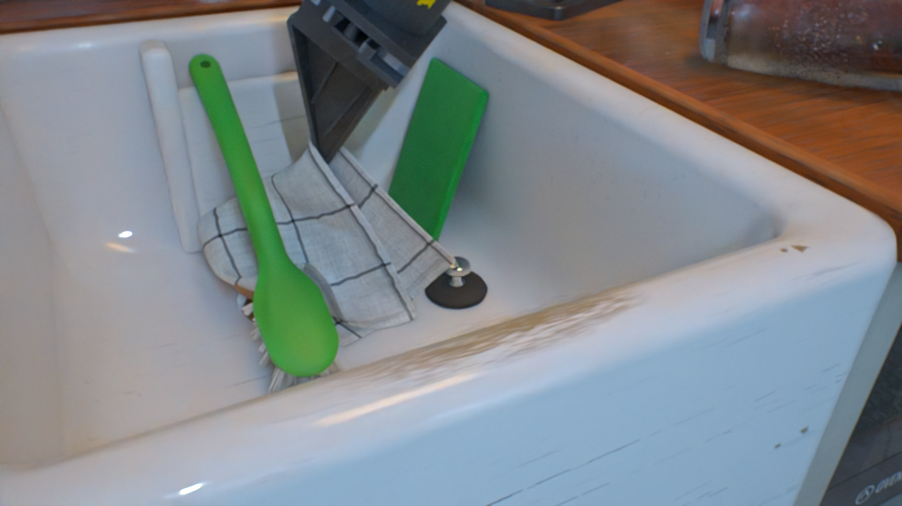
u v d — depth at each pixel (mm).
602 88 424
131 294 530
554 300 495
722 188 344
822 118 378
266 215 462
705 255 363
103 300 513
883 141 354
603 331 232
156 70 491
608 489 267
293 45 418
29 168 494
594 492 264
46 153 510
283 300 445
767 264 265
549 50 483
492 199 555
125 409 425
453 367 214
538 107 473
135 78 520
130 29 511
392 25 395
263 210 462
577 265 468
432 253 491
